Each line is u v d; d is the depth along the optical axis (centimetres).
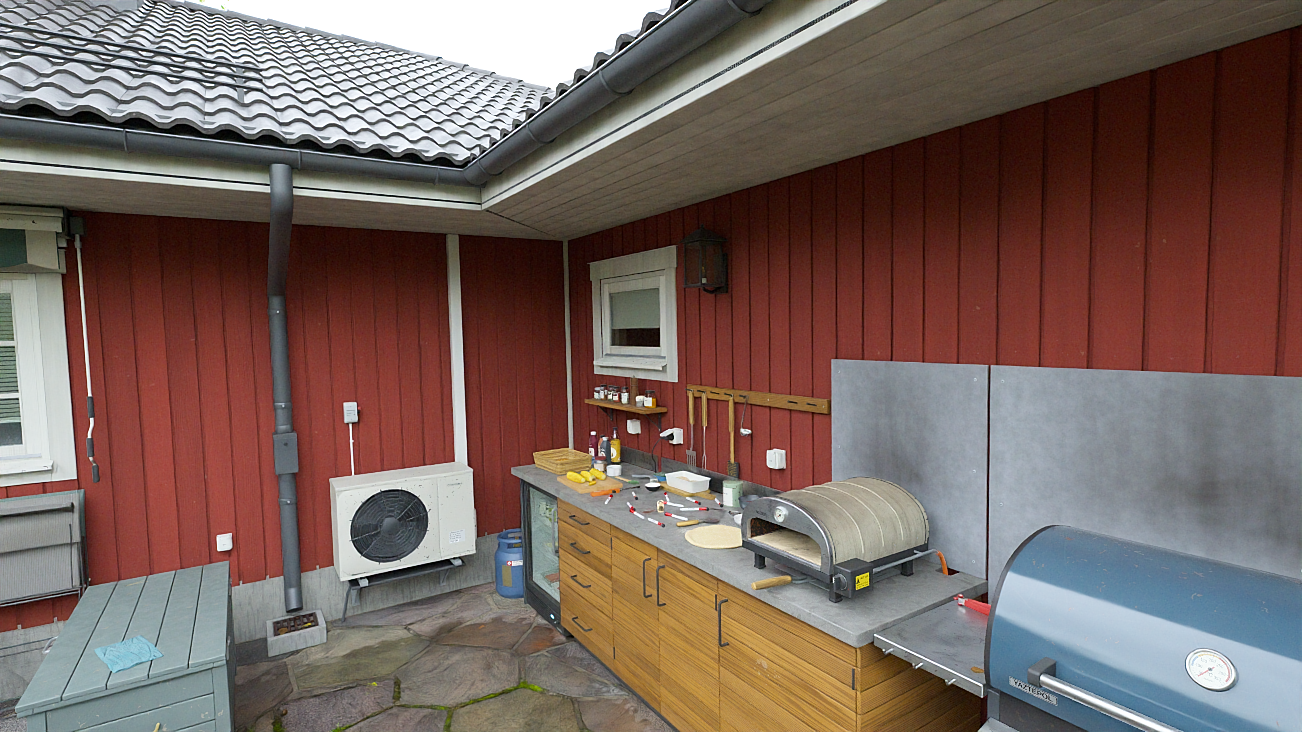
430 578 427.9
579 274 455.7
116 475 337.1
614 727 282.7
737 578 219.6
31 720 208.9
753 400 303.5
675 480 333.7
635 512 294.4
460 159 325.7
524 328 456.1
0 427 337.9
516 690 313.2
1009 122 200.5
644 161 250.4
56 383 322.2
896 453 238.8
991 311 208.2
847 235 255.2
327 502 391.8
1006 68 166.1
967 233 213.6
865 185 246.8
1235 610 122.2
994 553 209.4
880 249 242.5
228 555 365.3
